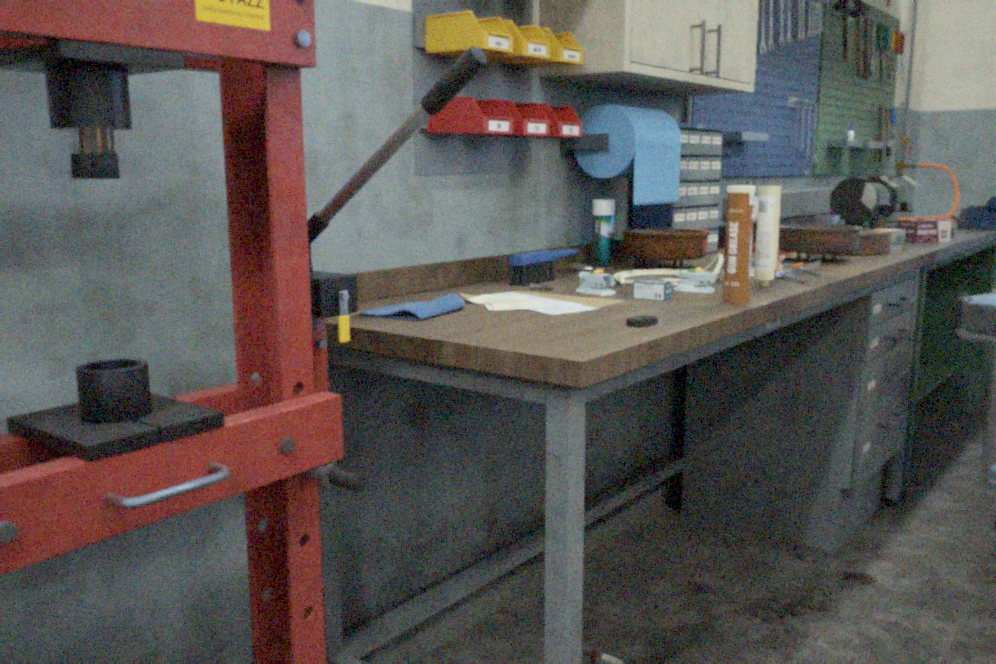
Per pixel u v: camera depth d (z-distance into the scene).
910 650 2.206
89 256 1.404
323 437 1.316
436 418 2.116
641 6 2.165
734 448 2.914
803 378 2.739
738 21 2.611
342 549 1.917
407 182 1.949
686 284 1.991
